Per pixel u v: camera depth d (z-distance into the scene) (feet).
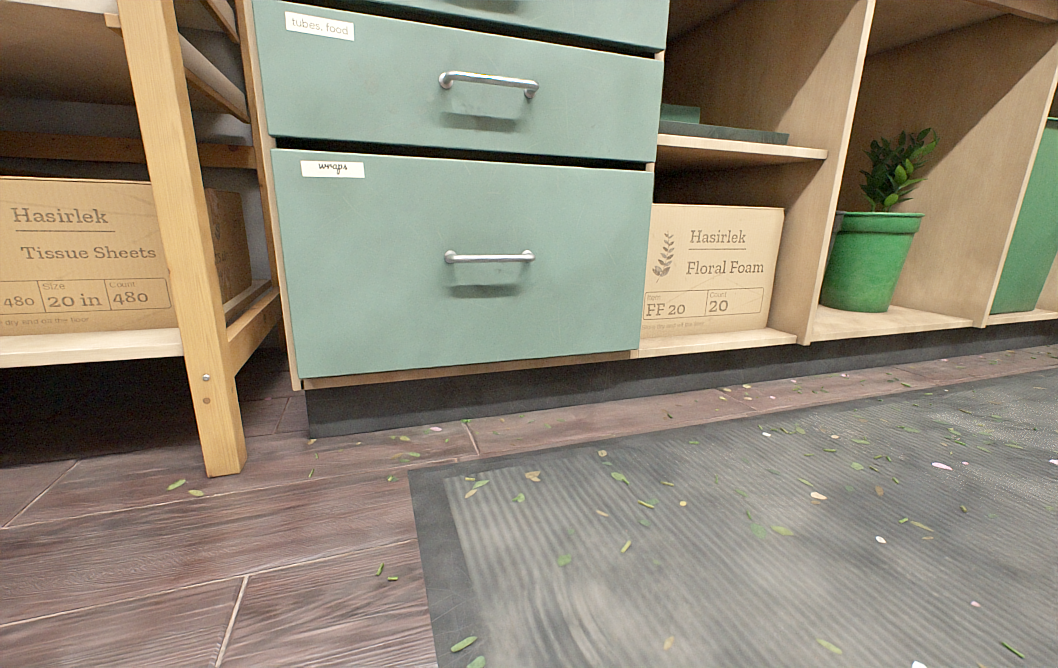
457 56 2.023
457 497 1.949
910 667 1.253
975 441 2.565
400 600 1.445
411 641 1.308
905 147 4.374
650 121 2.409
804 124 3.125
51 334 1.994
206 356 1.933
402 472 2.150
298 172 1.934
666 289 3.063
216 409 1.999
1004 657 1.288
